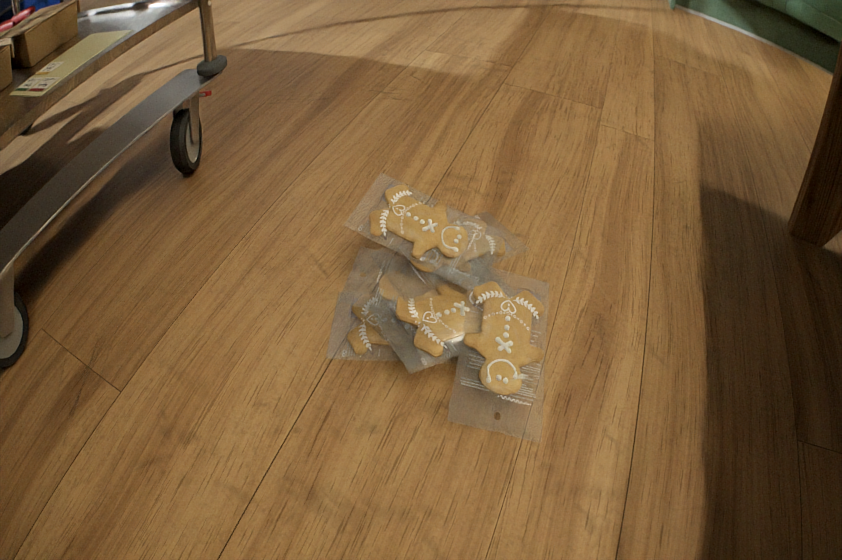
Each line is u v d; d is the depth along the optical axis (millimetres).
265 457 517
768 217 833
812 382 575
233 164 901
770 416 544
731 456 512
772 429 531
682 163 937
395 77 1146
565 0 1689
